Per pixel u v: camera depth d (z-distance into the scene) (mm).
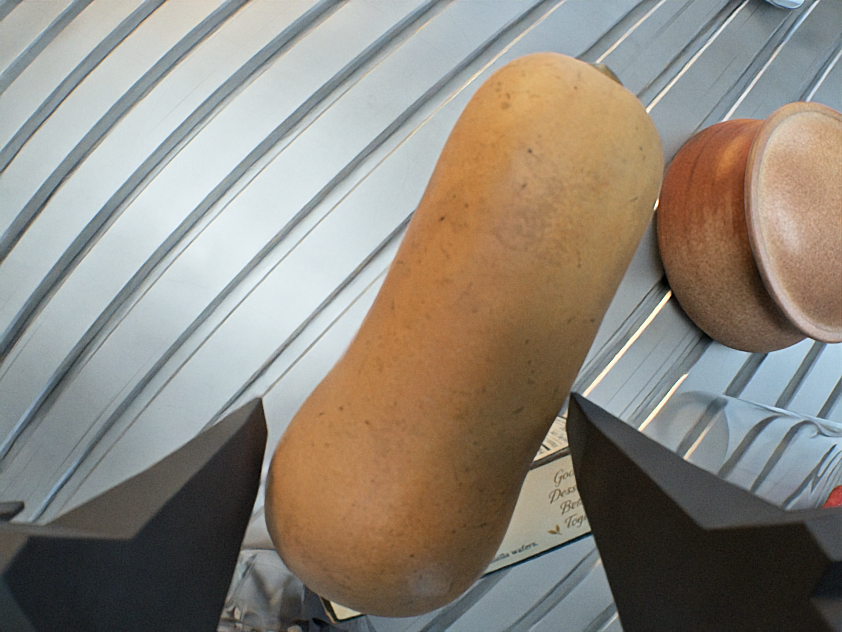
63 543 54
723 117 283
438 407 101
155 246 248
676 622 73
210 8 250
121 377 246
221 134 251
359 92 258
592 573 270
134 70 246
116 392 246
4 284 239
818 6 291
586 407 114
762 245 191
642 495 87
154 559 74
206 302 251
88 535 63
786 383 283
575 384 281
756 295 213
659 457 91
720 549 64
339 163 257
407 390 102
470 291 99
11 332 244
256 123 253
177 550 81
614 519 97
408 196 260
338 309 269
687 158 241
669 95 275
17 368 240
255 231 253
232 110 252
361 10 258
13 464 239
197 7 250
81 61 243
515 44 266
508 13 266
